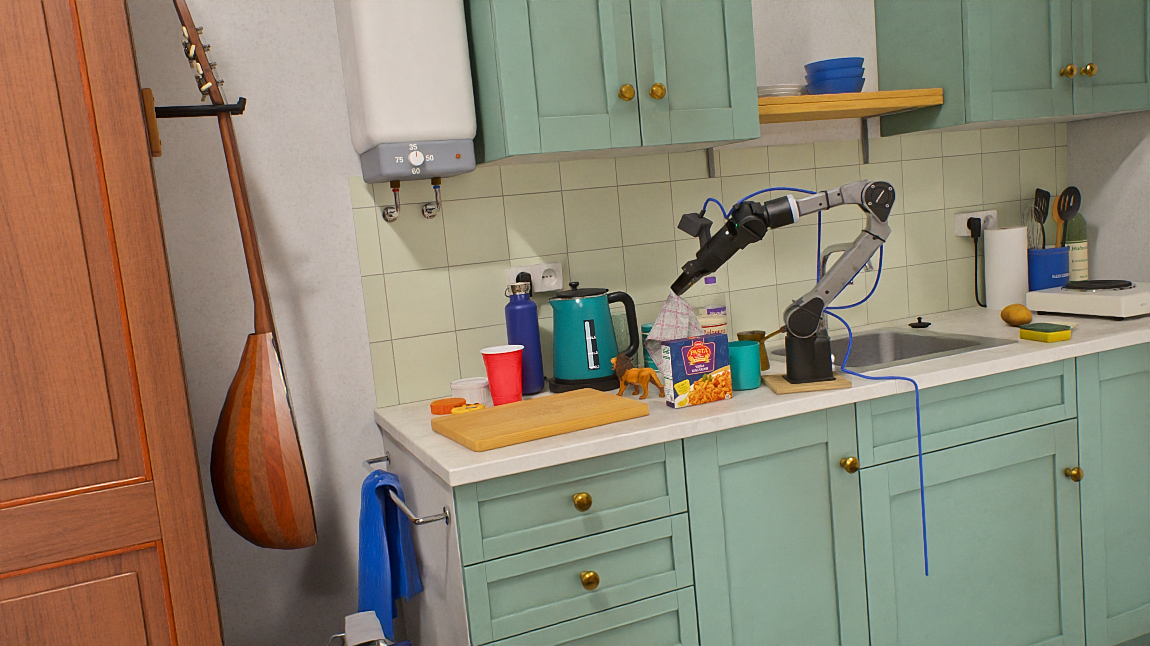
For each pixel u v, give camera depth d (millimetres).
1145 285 2445
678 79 1990
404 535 1837
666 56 1974
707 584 1765
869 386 1859
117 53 1316
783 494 1830
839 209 2569
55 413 1322
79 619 1355
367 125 1839
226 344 1962
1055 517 2137
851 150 2569
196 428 1952
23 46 1273
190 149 1906
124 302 1345
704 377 1822
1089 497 2167
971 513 2034
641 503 1694
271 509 1577
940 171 2701
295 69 1975
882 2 2533
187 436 1391
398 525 1908
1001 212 2808
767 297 2496
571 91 1894
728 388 1844
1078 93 2453
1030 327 2163
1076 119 2736
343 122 2022
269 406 1599
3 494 1310
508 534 1594
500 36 1817
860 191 1827
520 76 1840
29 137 1284
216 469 1617
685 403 1811
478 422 1753
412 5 1835
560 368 2062
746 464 1789
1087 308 2377
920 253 2696
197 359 1942
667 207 2354
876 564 1928
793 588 1857
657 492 1715
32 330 1303
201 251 1929
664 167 2341
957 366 1957
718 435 1749
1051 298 2469
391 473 1956
